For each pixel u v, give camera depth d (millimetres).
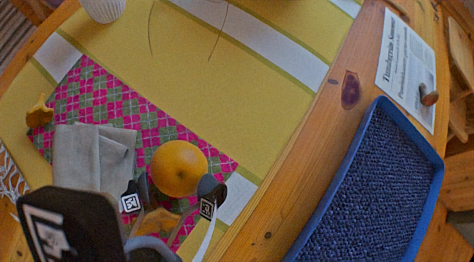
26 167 289
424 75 456
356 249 304
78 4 387
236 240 310
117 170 300
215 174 327
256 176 338
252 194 330
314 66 403
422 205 341
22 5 1185
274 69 390
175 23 393
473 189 791
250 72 382
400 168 350
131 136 317
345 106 392
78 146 291
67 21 371
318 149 363
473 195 821
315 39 422
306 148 360
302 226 326
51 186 96
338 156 364
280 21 423
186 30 391
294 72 393
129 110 336
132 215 296
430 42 512
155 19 391
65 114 320
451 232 1111
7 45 1072
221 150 342
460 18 595
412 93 429
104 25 376
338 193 332
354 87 406
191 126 346
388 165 351
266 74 385
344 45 433
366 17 475
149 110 340
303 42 416
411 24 514
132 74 356
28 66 335
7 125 299
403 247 313
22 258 242
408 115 412
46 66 340
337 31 439
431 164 373
